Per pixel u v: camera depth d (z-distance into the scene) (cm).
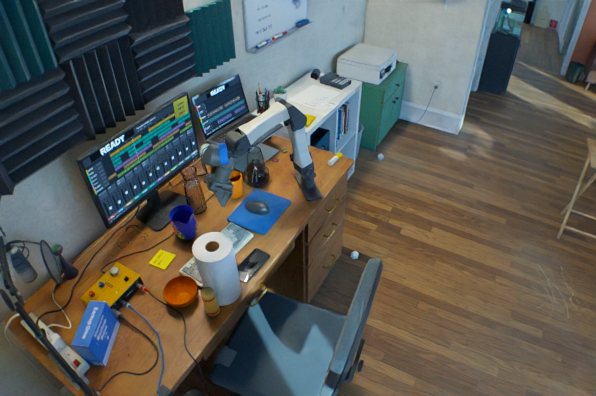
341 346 97.1
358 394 173.7
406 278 227.0
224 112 183.8
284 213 160.8
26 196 115.4
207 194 169.6
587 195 287.5
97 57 122.2
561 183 299.2
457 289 220.3
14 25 92.5
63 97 115.0
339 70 300.0
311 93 240.7
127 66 134.0
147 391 102.1
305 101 232.2
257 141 177.2
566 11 620.4
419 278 226.9
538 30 668.1
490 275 227.7
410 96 356.2
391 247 246.0
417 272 230.4
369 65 285.3
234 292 125.1
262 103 212.6
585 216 268.1
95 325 103.8
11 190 106.1
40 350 108.9
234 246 143.3
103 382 103.0
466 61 310.4
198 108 170.7
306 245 175.8
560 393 168.2
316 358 140.4
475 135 353.3
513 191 290.2
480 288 220.4
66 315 119.5
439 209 273.7
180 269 134.7
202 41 163.4
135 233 150.6
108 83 129.1
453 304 212.3
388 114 322.9
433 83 334.5
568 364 179.8
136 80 138.2
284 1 212.0
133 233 150.6
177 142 155.0
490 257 238.8
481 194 287.0
